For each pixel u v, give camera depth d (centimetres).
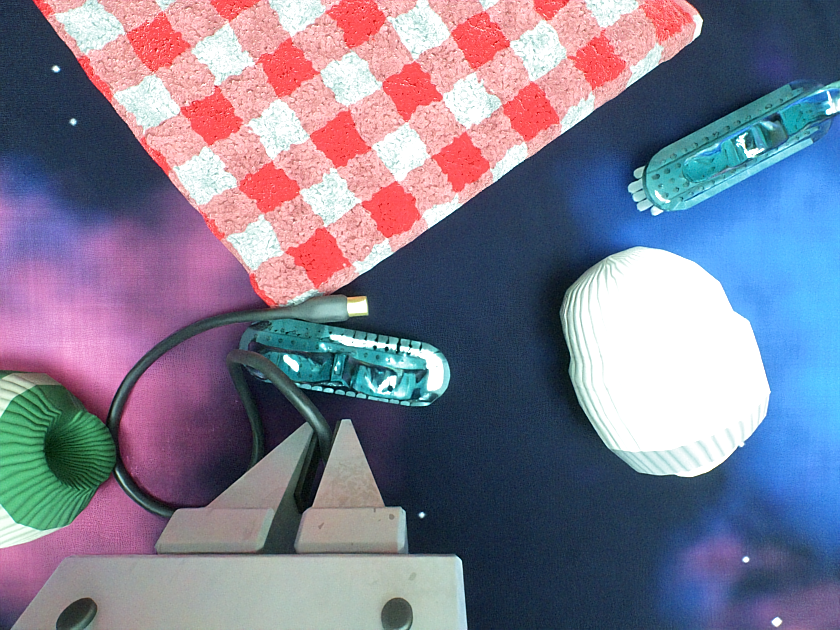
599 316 16.3
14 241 19.1
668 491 21.2
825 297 21.0
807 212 20.7
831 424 21.3
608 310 16.0
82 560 8.7
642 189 20.3
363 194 17.9
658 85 20.0
